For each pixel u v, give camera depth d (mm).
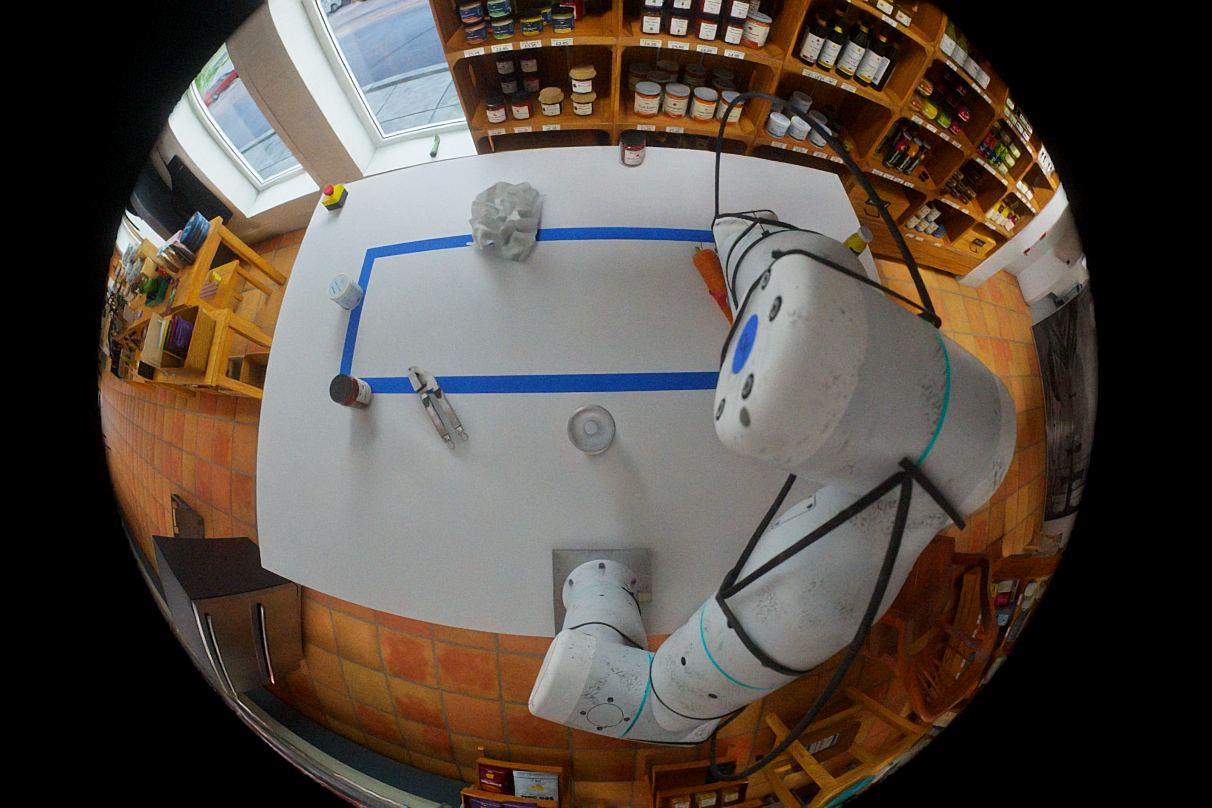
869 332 114
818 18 559
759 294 165
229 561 933
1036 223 803
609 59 1051
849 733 791
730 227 440
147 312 913
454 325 832
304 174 1589
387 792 511
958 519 116
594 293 850
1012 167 661
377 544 691
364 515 708
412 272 874
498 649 1230
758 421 130
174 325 787
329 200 906
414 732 1039
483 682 1173
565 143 1238
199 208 1125
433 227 913
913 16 359
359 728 993
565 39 737
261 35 430
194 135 728
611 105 998
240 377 1391
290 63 702
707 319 833
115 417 1385
